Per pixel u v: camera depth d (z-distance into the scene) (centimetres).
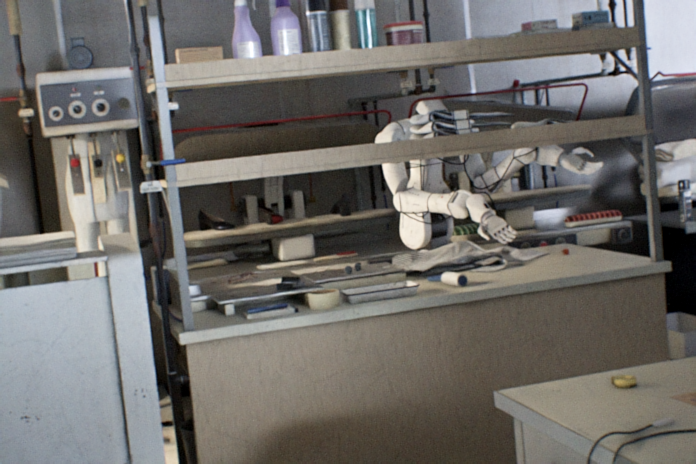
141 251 636.4
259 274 414.0
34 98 614.5
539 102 684.1
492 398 366.5
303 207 612.9
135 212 580.8
